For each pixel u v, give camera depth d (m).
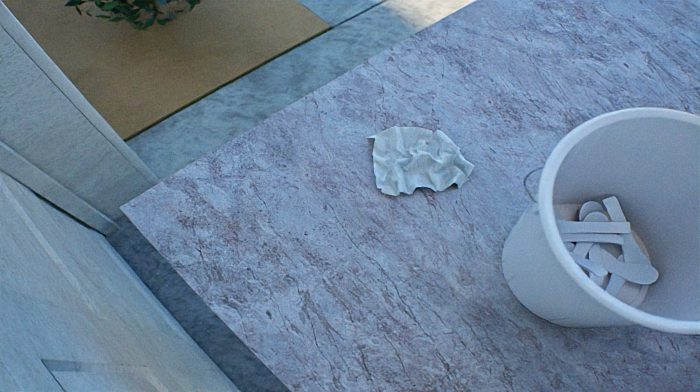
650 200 0.707
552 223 0.505
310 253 0.759
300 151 0.825
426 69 0.890
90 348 0.745
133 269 1.614
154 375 0.904
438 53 0.904
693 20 0.951
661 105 0.869
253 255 0.757
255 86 1.889
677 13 0.957
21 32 0.914
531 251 0.597
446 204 0.792
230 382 1.446
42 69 1.019
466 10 0.946
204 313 1.563
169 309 1.566
